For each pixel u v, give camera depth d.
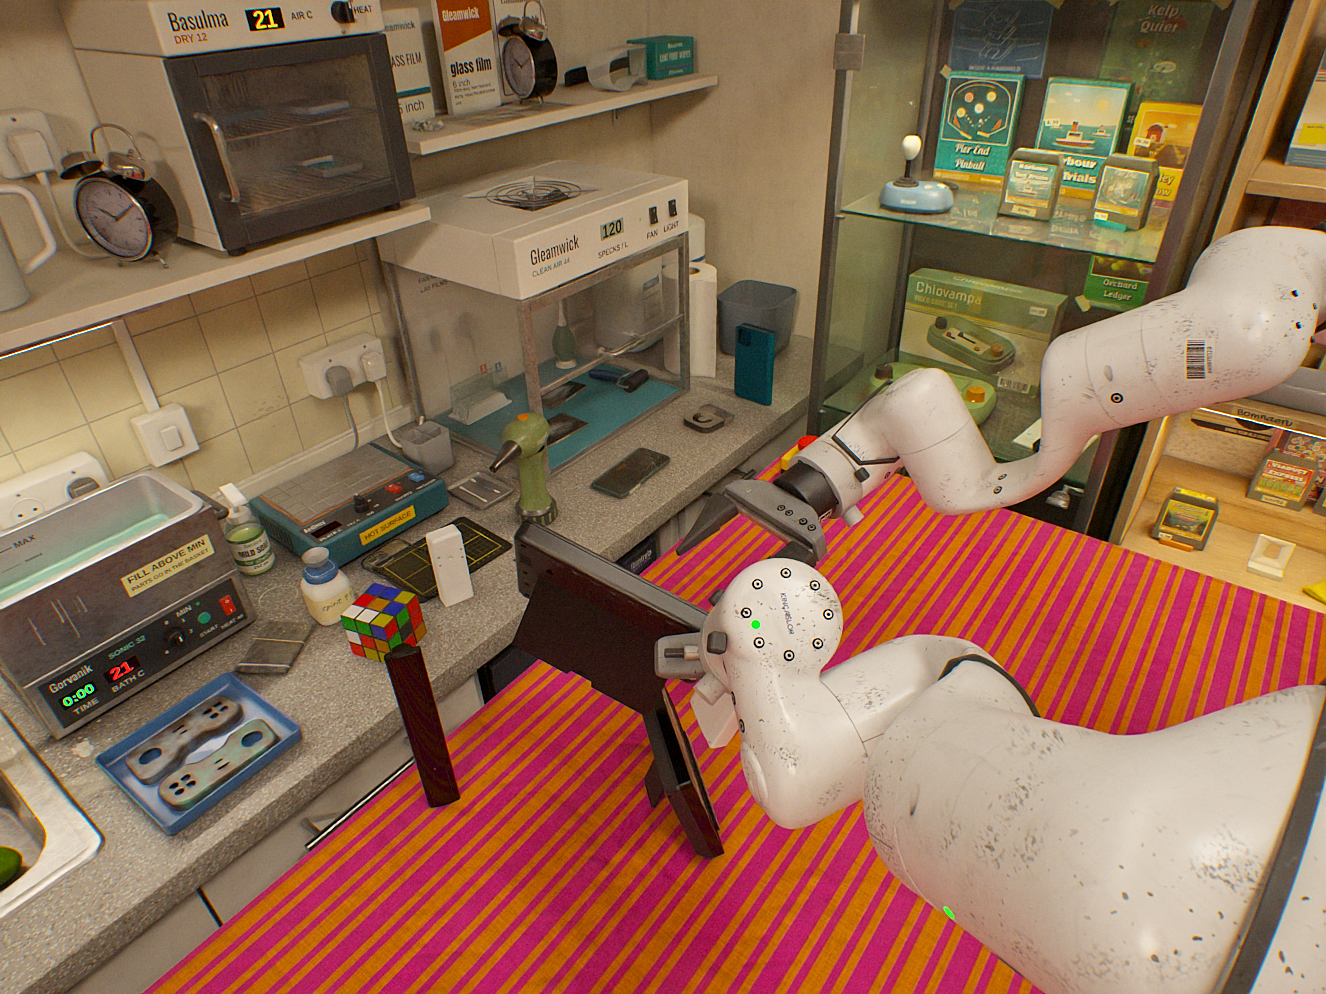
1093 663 1.042
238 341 1.354
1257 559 1.389
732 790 0.902
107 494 1.104
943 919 0.778
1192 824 0.218
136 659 1.049
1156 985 0.207
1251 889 0.208
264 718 1.039
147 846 0.896
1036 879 0.235
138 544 1.006
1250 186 1.084
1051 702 0.991
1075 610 1.123
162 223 1.011
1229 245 0.592
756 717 0.475
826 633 0.484
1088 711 0.978
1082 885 0.221
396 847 0.855
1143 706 0.982
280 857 1.032
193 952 0.769
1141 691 1.002
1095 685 1.012
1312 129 1.101
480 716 0.996
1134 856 0.216
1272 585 1.350
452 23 1.382
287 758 0.990
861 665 0.493
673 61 1.736
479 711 1.003
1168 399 0.590
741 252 1.998
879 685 0.477
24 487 1.140
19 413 1.142
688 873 0.823
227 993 0.738
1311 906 0.207
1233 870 0.210
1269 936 0.199
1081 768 0.248
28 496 1.147
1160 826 0.219
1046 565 1.203
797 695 0.475
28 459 1.169
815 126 1.738
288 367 1.440
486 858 0.842
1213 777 0.228
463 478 1.478
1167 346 0.573
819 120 1.727
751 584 0.490
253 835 0.935
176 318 1.265
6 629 0.917
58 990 0.803
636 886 0.813
